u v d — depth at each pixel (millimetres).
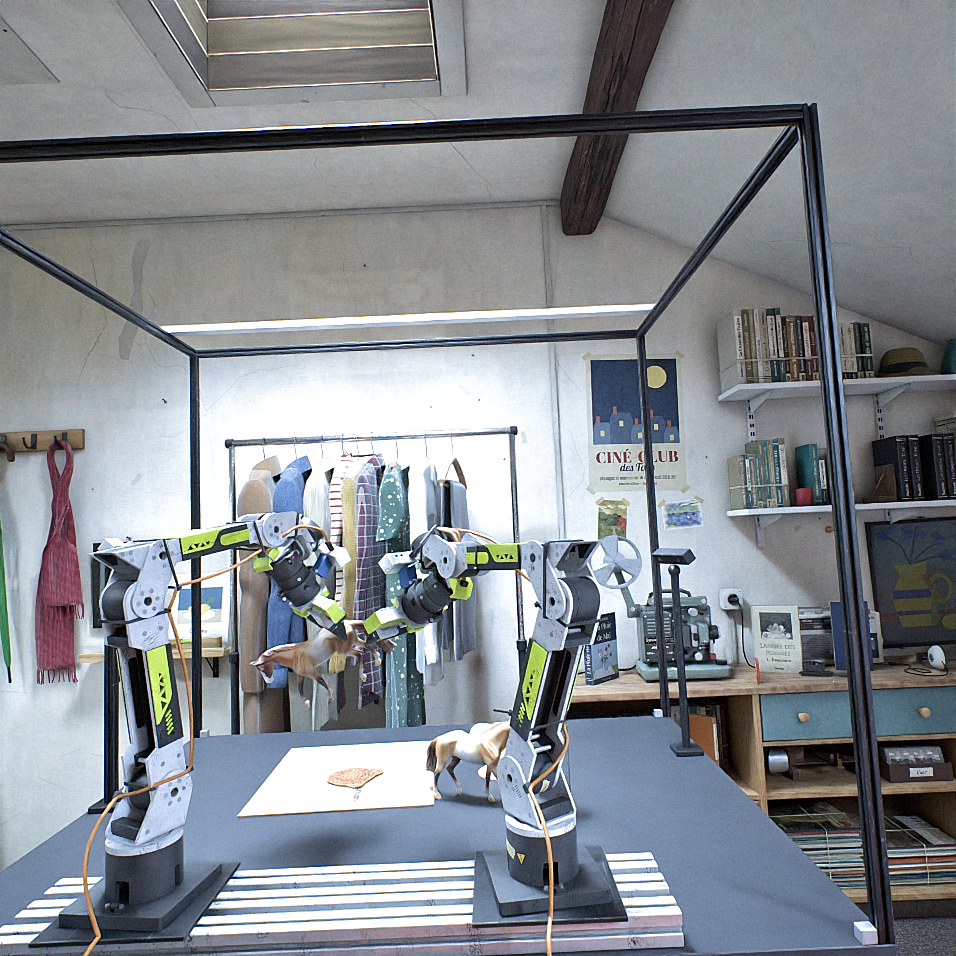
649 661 2214
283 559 1132
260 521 1093
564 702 909
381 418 2560
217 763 1595
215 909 884
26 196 2424
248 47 1888
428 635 2010
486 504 2529
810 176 892
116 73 1820
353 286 2606
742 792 1283
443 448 2549
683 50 1702
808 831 2108
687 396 2561
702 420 2553
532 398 2564
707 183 2179
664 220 2488
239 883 944
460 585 1076
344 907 883
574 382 2568
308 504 2051
